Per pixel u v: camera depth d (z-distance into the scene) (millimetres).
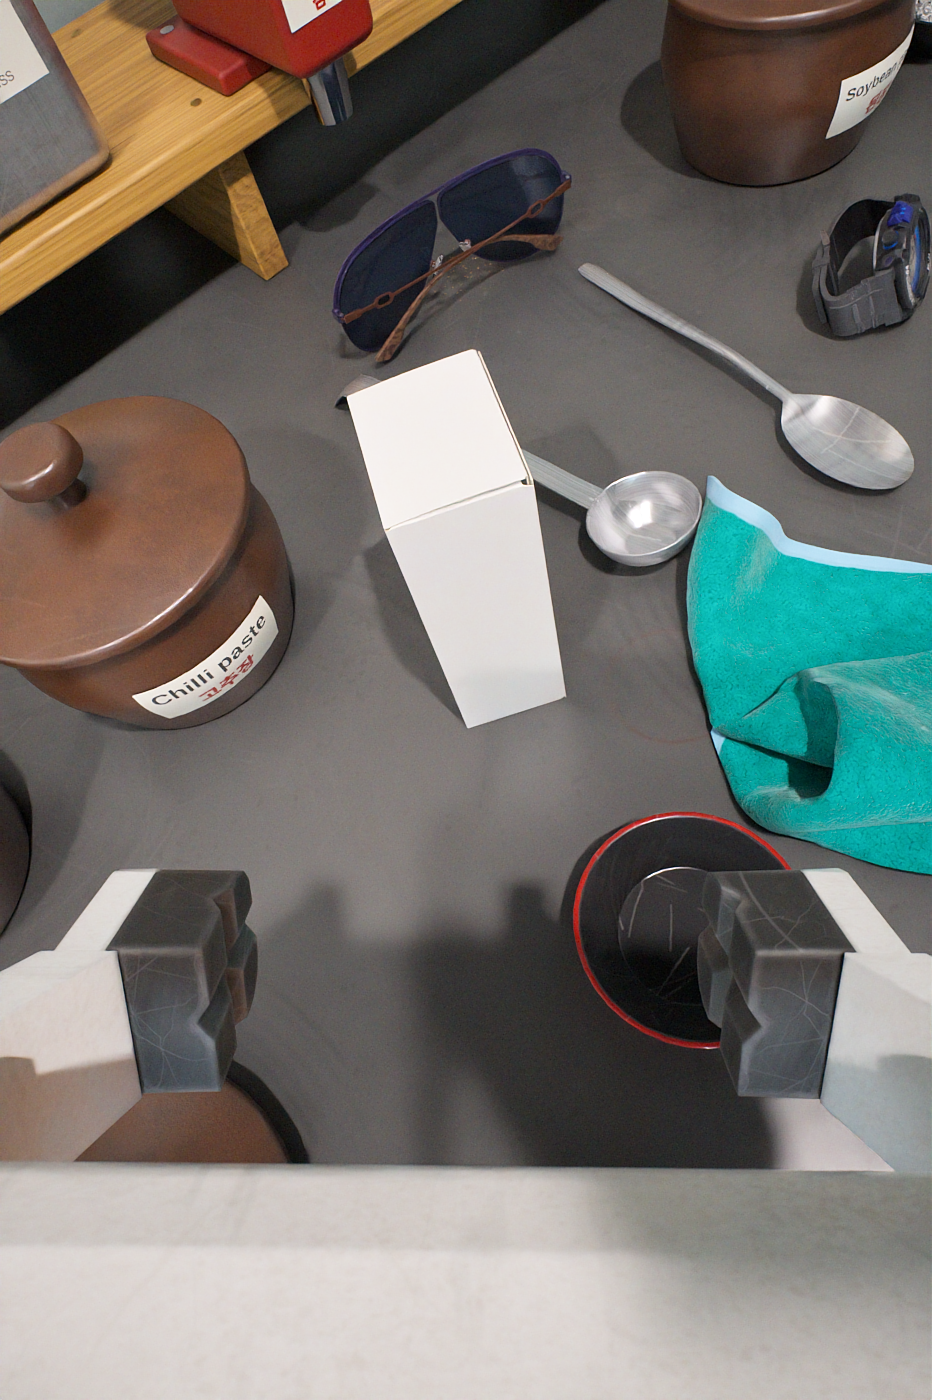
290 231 527
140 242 553
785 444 380
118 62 470
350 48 399
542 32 575
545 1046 287
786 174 450
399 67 590
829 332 405
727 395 400
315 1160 284
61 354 514
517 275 467
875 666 308
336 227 519
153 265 538
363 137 559
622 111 517
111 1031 82
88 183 417
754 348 410
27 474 280
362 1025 301
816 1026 82
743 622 335
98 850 354
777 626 334
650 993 280
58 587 293
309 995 310
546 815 323
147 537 296
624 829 289
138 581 292
